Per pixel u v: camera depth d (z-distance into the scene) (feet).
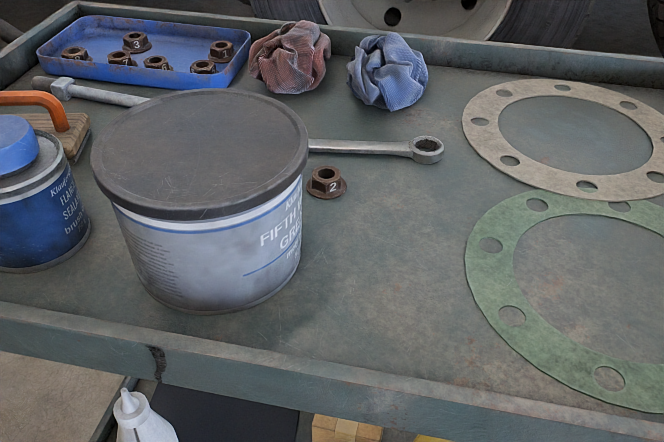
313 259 1.392
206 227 1.073
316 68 1.935
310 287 1.324
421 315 1.267
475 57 2.121
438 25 6.389
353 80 1.919
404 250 1.419
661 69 2.011
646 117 1.890
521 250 1.424
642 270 1.378
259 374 1.070
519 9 5.423
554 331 1.232
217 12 9.144
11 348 1.204
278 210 1.148
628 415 1.092
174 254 1.124
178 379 1.144
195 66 2.007
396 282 1.339
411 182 1.624
